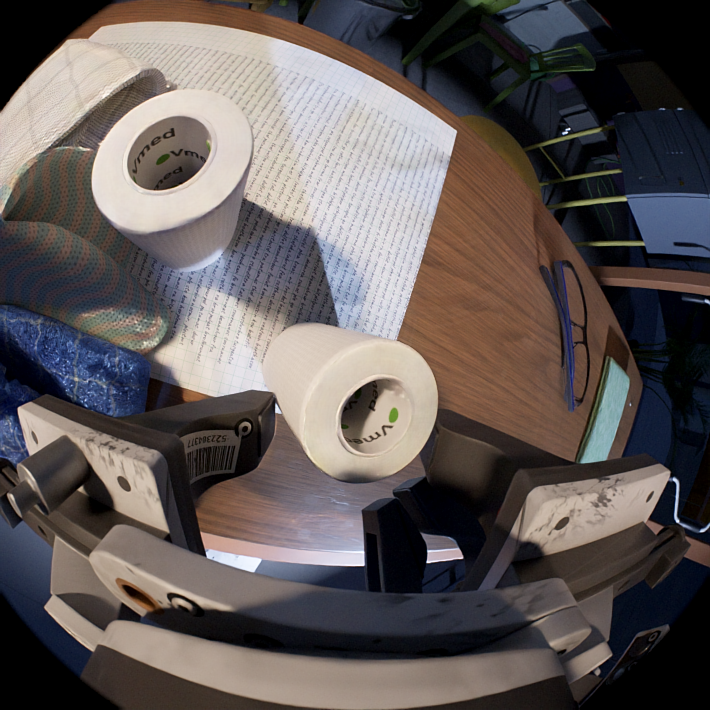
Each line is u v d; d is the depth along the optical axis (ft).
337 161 0.473
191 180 0.190
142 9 0.189
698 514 2.511
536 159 5.071
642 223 2.448
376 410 0.356
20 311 0.208
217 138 0.191
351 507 0.589
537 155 5.081
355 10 1.917
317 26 2.357
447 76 3.924
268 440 0.340
